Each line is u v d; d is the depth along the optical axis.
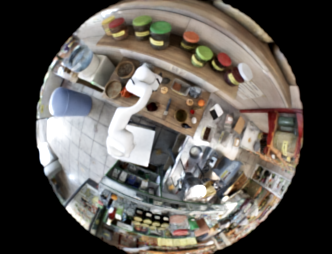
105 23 0.236
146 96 0.486
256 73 0.388
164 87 0.935
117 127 0.489
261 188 1.600
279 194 0.680
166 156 1.924
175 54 0.433
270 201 0.974
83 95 1.405
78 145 1.693
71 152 1.668
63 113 0.916
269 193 1.178
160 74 0.660
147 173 1.526
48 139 1.456
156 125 1.867
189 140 1.136
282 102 0.372
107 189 0.776
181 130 0.995
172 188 1.163
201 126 1.014
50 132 1.479
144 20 0.260
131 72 0.850
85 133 1.705
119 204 0.763
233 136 1.070
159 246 0.820
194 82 0.945
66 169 1.647
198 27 0.313
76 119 1.650
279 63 0.097
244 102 0.808
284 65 0.076
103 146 1.776
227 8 0.056
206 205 1.079
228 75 0.422
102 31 0.419
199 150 1.137
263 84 0.419
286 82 0.123
